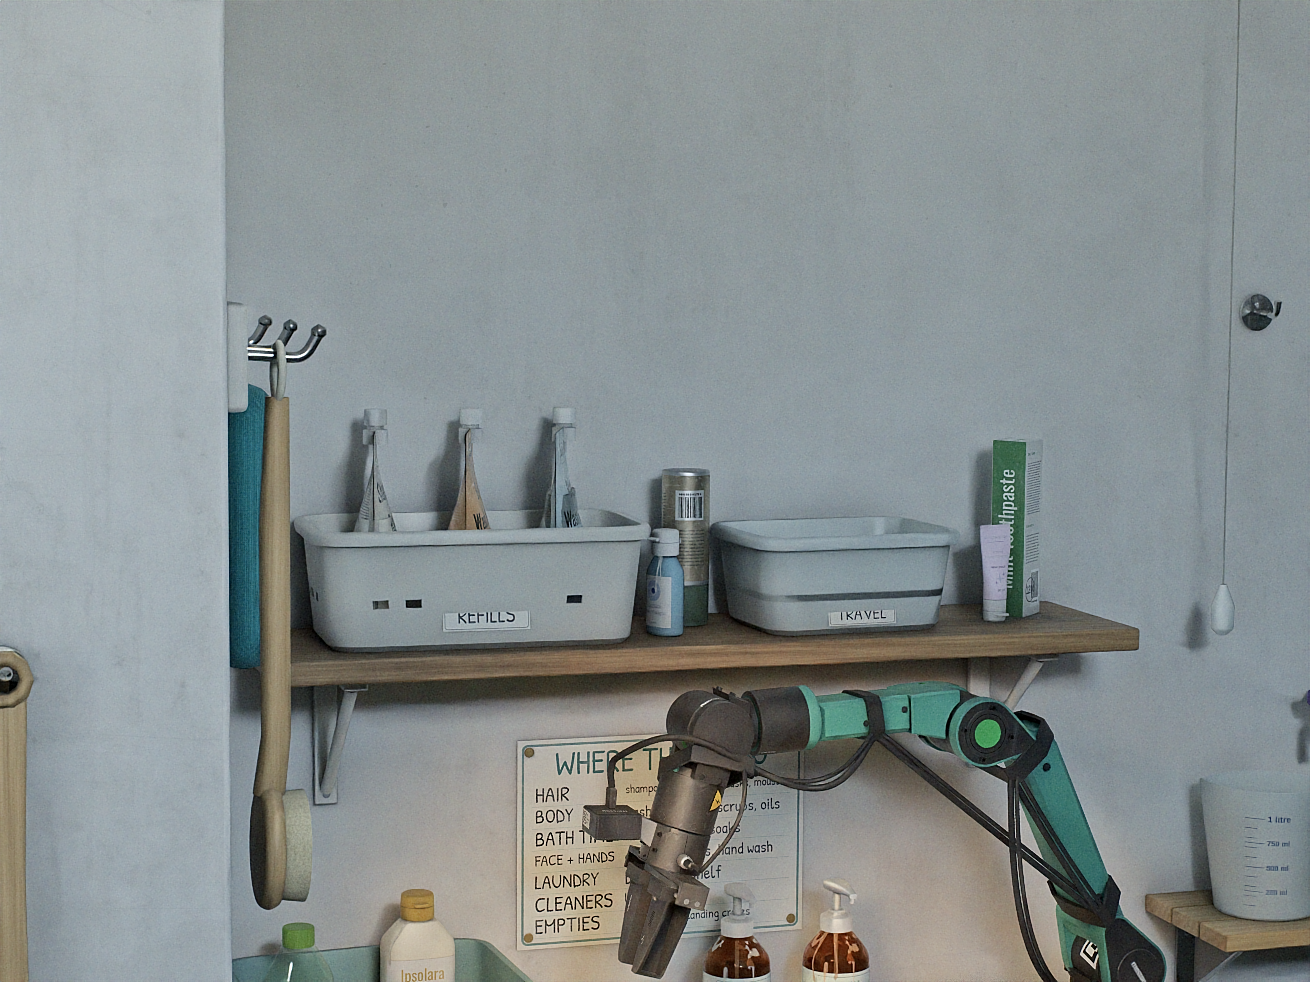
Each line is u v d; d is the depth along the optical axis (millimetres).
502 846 2505
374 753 2458
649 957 2230
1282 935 2574
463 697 2480
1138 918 2722
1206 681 2721
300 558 2420
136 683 1589
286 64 2375
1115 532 2674
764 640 2367
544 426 2480
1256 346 2704
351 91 2395
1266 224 2694
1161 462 2682
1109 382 2656
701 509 2439
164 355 1576
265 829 1679
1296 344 2718
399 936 2372
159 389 1577
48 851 1582
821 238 2547
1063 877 2328
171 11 1559
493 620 2296
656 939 2231
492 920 2508
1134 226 2649
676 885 2200
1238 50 2537
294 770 2436
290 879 1687
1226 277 2686
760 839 2582
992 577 2485
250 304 2385
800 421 2558
